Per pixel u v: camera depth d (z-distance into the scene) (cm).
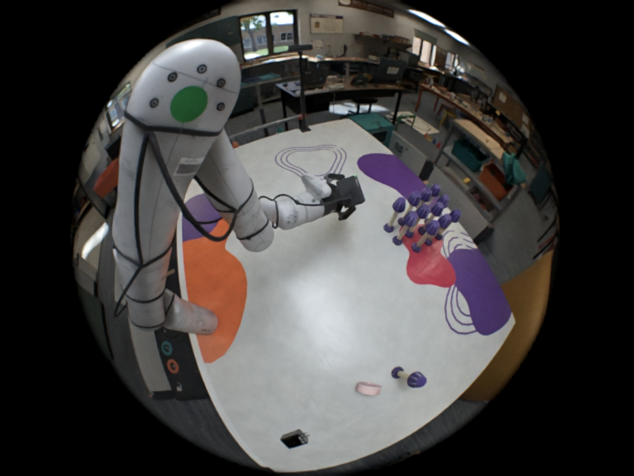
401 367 43.6
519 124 195.0
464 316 50.1
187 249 66.9
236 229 30.7
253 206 28.0
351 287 59.0
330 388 42.4
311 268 62.8
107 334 90.7
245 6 127.1
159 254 16.8
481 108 269.5
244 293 58.2
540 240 142.8
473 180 133.9
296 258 64.8
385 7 176.0
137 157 8.3
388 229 68.5
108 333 92.8
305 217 42.9
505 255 138.6
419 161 181.2
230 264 63.7
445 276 58.9
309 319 53.9
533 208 177.5
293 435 30.7
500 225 159.5
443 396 35.6
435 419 69.4
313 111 192.9
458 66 374.1
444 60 353.0
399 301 55.6
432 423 67.5
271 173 88.0
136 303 19.2
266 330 52.0
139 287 17.1
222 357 46.6
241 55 231.9
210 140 12.4
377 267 62.3
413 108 319.6
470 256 62.3
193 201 80.7
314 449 29.5
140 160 8.0
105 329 91.5
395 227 70.5
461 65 356.9
